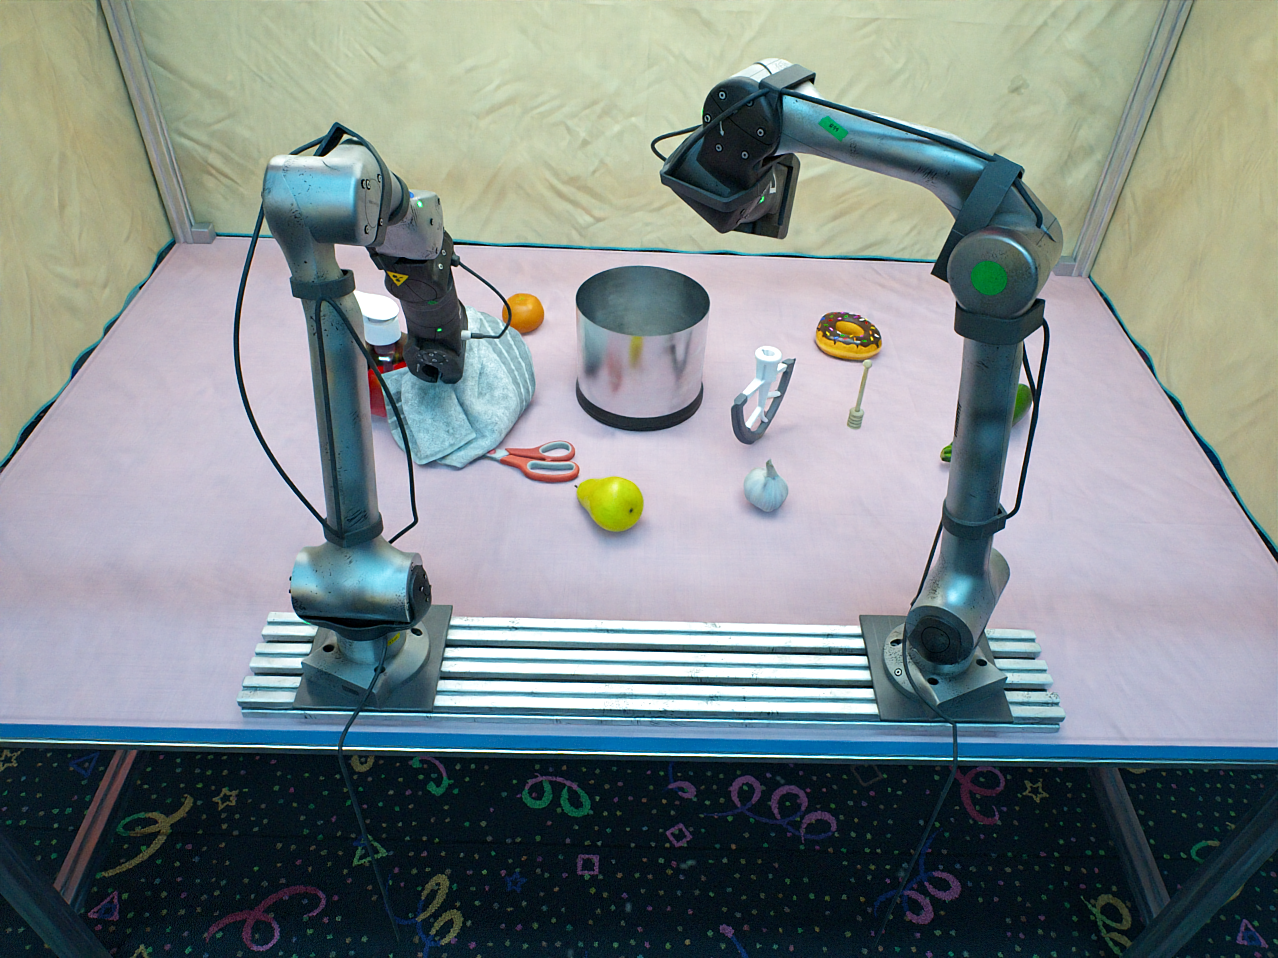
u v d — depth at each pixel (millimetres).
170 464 1216
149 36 1442
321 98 1506
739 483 1241
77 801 1626
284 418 1295
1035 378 1451
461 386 1257
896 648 982
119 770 1445
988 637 1031
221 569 1089
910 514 1212
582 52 1462
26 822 1593
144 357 1383
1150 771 1771
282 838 1596
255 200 1617
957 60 1477
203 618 1035
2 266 1184
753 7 1425
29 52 1223
